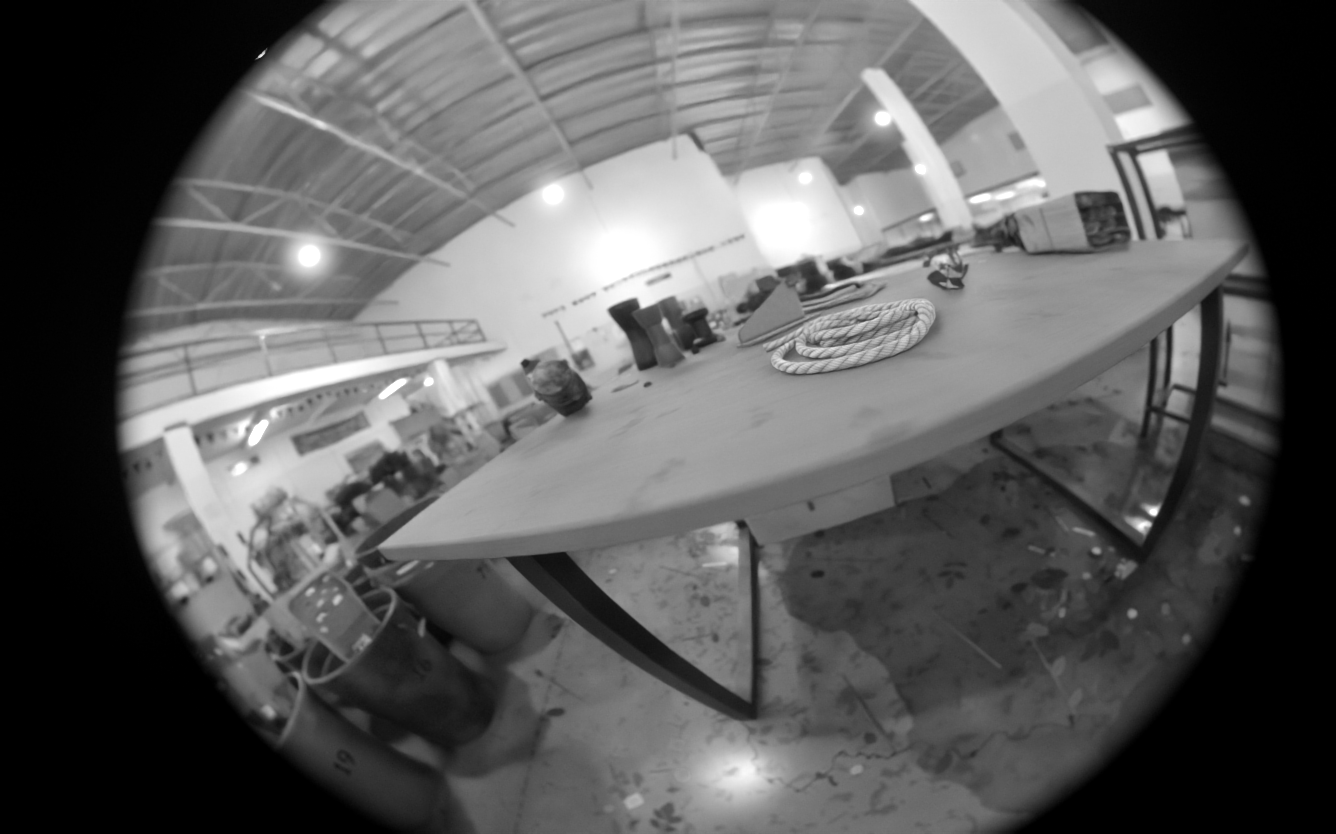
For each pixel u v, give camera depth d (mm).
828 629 603
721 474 149
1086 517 440
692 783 279
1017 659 281
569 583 273
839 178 16186
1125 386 649
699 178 9088
